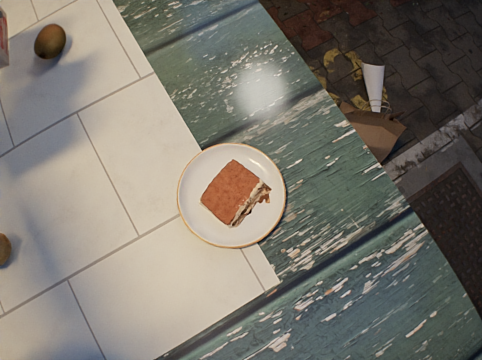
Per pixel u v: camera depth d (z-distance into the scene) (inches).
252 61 24.71
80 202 21.87
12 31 25.60
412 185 58.55
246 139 23.12
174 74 24.39
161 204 21.87
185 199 21.55
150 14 25.79
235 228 21.25
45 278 20.59
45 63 24.64
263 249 21.18
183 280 20.64
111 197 21.97
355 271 20.87
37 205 21.79
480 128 61.65
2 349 19.31
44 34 23.06
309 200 22.03
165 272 20.76
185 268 20.83
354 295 20.50
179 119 23.44
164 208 21.80
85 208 21.77
